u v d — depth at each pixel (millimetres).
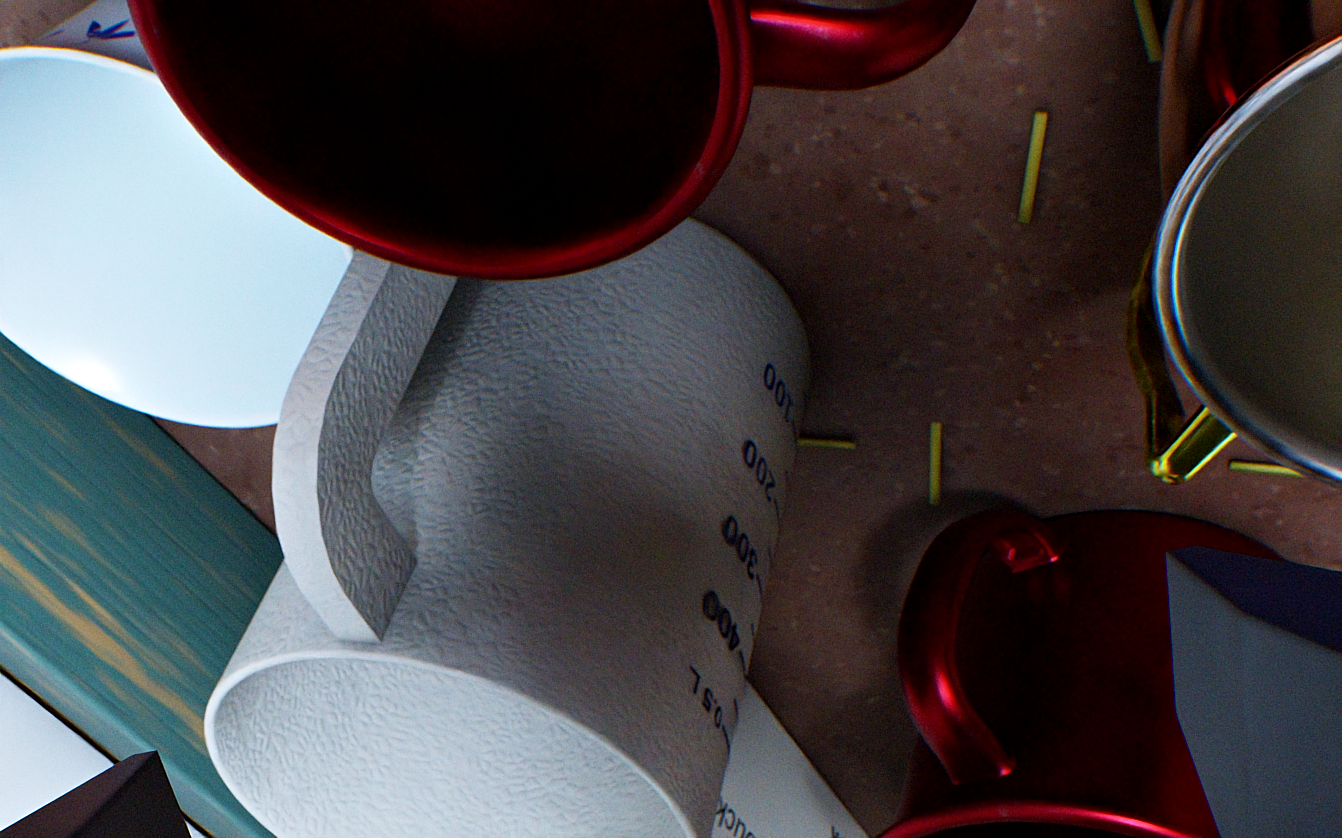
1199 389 270
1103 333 390
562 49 333
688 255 393
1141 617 409
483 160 324
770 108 373
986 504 441
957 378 413
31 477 491
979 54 348
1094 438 414
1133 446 412
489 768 438
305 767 423
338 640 351
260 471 524
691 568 367
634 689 351
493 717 442
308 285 395
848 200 384
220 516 532
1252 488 411
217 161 414
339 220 319
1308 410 279
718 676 370
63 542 496
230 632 530
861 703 519
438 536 358
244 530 537
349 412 331
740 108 274
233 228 411
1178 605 105
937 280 393
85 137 402
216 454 524
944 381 415
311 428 324
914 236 386
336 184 320
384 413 341
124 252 411
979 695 420
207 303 410
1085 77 345
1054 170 363
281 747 418
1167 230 251
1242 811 99
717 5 261
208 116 310
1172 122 257
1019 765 402
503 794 435
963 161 368
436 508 362
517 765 437
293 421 326
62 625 494
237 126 313
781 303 404
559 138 322
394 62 331
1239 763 97
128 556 510
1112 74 343
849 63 278
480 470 365
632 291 386
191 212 413
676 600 363
